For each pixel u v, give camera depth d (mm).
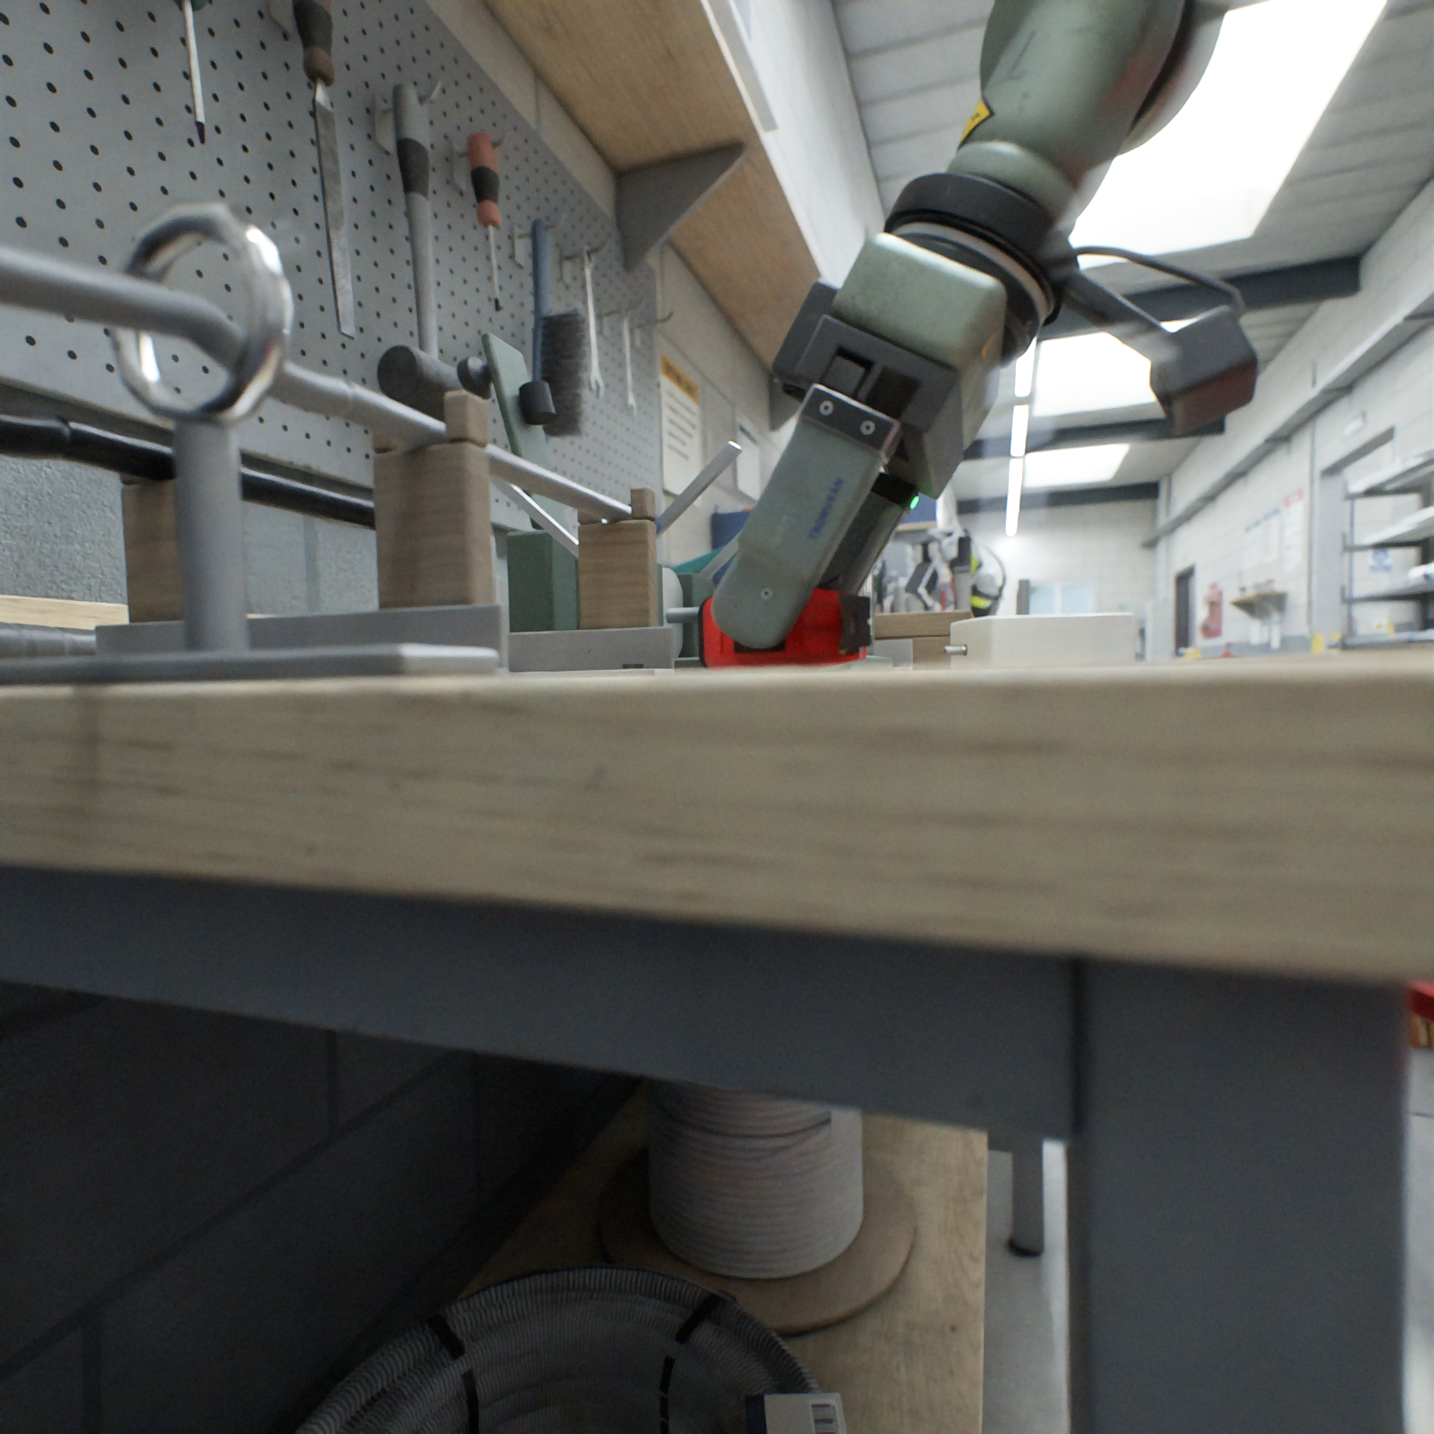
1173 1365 136
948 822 114
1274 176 4574
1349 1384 128
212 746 159
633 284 1432
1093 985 137
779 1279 929
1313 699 99
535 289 1070
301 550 772
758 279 1771
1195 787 103
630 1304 754
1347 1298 127
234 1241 706
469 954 183
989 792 112
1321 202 4719
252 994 205
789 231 1584
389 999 191
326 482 801
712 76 1177
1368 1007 124
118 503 615
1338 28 3749
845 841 119
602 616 374
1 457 545
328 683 150
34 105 551
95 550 599
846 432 256
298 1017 201
